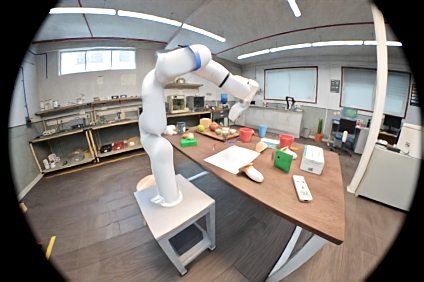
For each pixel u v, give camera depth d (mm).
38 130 1053
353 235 512
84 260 369
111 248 553
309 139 3338
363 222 567
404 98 969
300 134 3609
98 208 887
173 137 1081
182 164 2046
